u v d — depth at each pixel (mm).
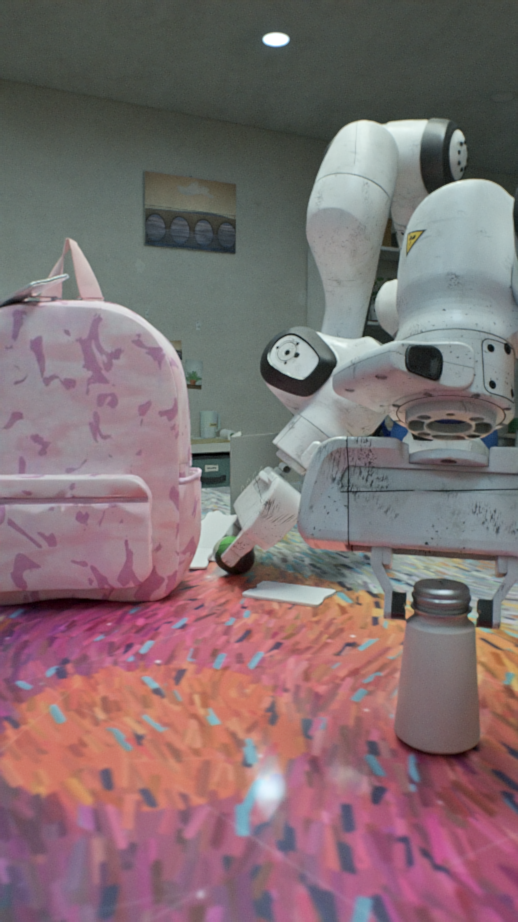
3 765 468
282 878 365
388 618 497
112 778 454
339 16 2714
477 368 496
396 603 493
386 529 500
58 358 761
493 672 624
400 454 509
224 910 343
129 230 3658
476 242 523
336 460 518
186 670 622
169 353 791
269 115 3747
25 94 3366
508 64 3114
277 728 521
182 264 3807
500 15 2695
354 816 417
